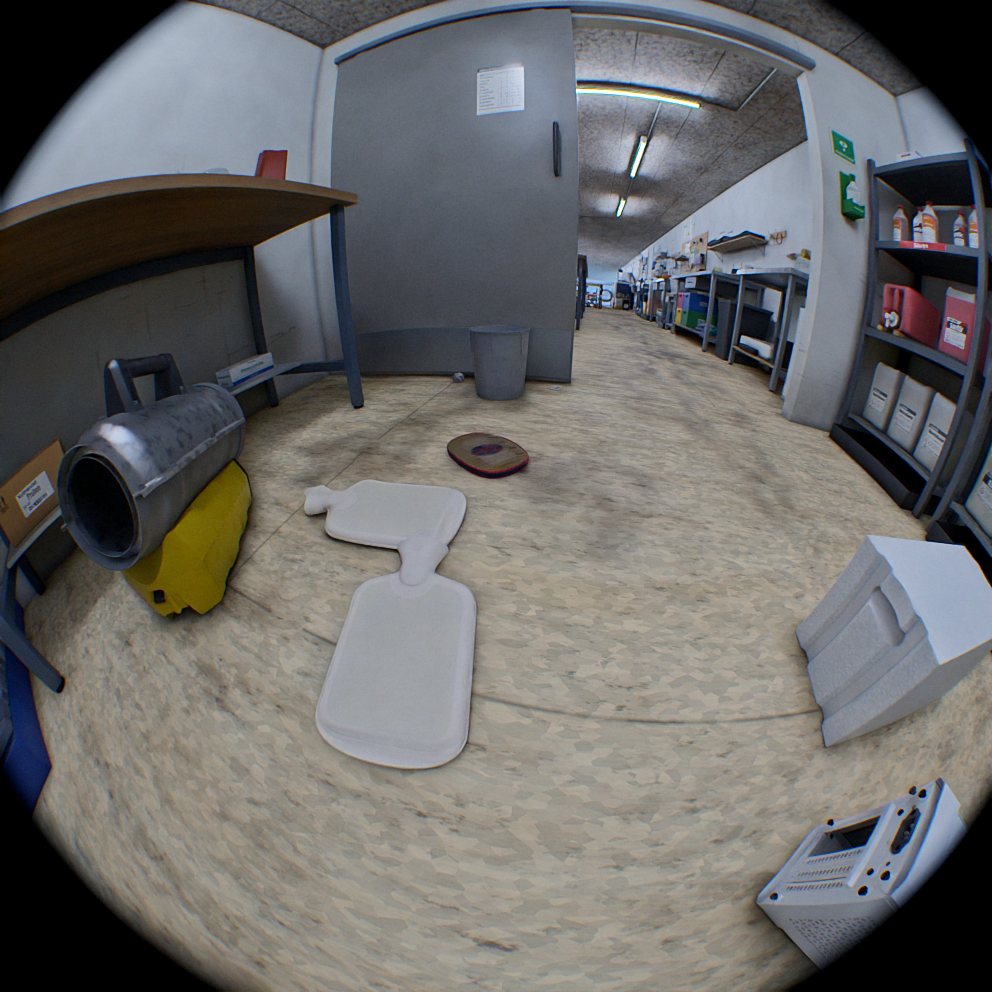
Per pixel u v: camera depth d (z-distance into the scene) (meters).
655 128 1.643
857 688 0.197
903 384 0.650
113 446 0.219
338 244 0.862
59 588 0.285
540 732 0.314
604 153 2.452
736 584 0.480
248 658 0.354
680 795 0.222
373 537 0.569
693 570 0.519
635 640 0.415
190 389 0.485
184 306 0.763
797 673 0.311
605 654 0.401
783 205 1.531
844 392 1.036
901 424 0.689
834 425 1.062
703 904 0.092
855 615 0.249
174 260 0.598
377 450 0.908
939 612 0.120
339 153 0.968
